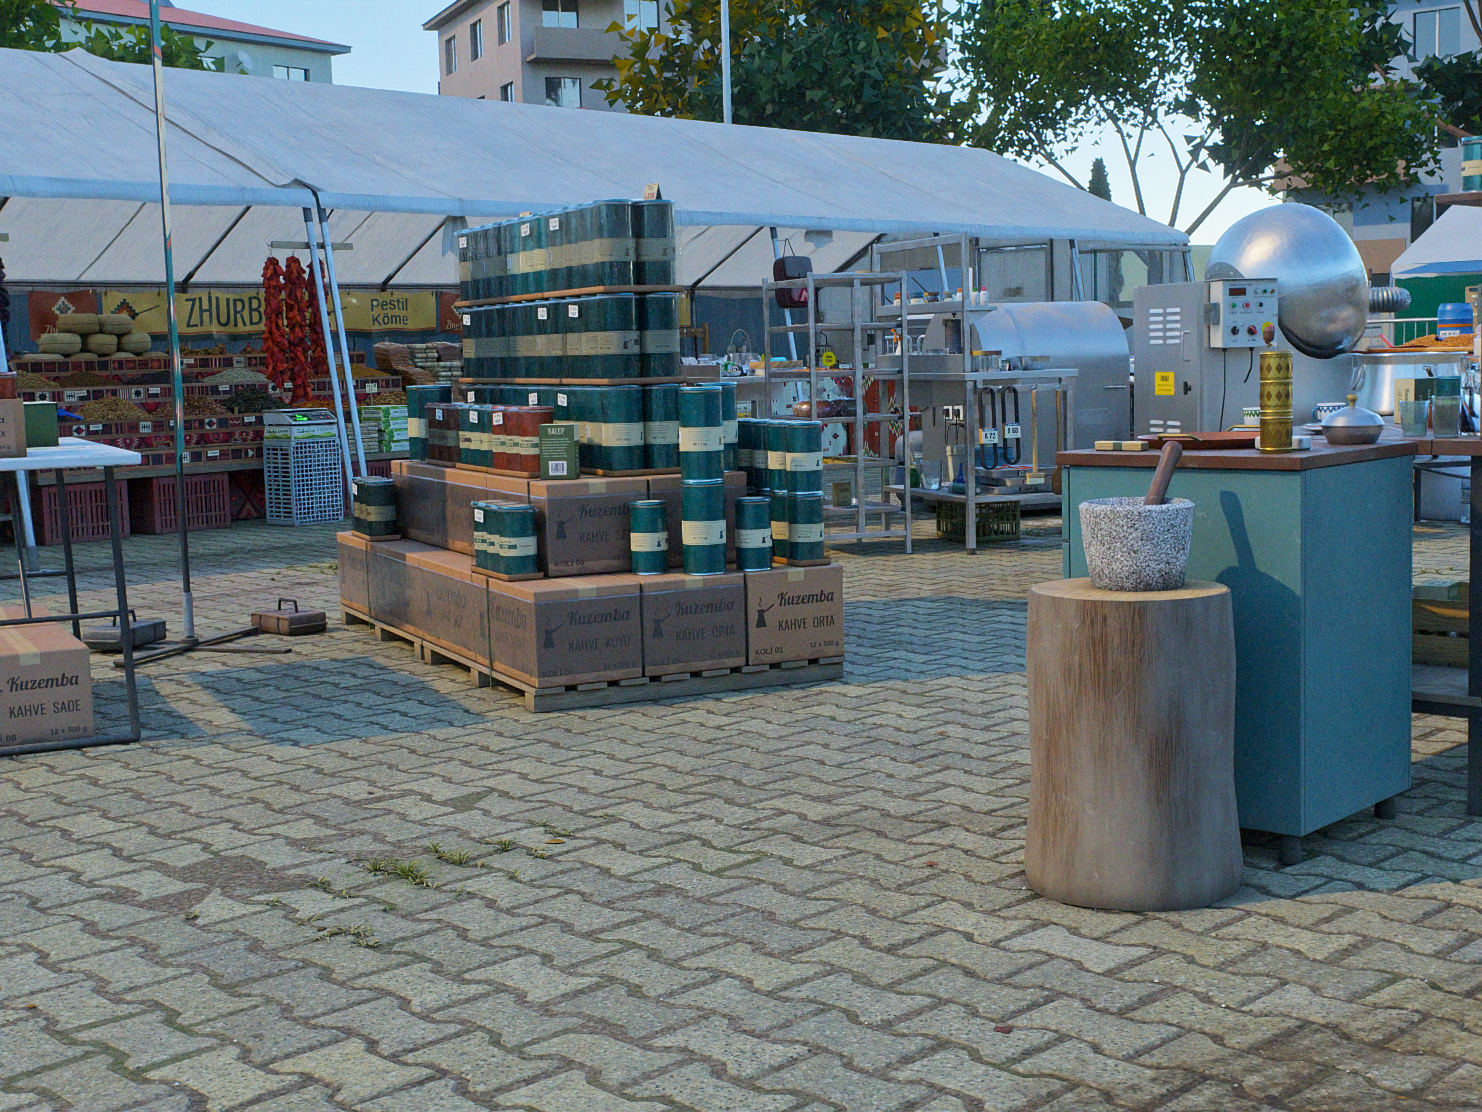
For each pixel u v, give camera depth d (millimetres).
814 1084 2628
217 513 11664
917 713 5225
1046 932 3269
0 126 10560
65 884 3761
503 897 3576
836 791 4349
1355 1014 2842
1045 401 10828
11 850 4050
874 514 11361
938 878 3616
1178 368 9797
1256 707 3644
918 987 3010
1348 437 3836
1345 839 3826
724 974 3103
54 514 10890
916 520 10767
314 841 4039
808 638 5731
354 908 3538
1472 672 3949
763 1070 2689
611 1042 2813
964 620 6950
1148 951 3158
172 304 6551
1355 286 9691
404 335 17169
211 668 6347
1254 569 3619
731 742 4918
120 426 11580
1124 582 3452
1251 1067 2648
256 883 3727
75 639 5268
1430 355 9290
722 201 13824
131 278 15200
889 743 4846
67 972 3220
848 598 7651
